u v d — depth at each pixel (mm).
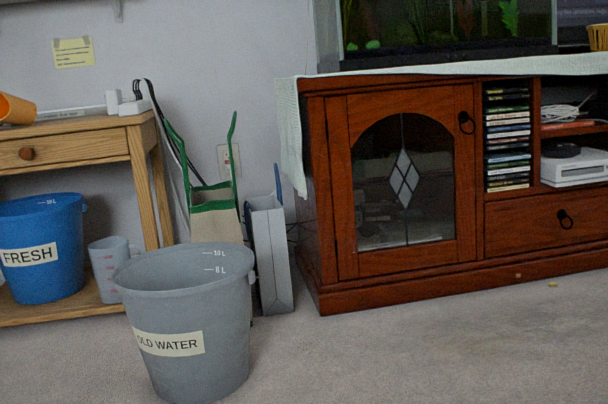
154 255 1202
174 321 984
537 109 1395
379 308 1421
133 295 975
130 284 1133
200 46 1712
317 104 1295
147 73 1703
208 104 1756
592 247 1505
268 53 1751
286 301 1439
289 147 1495
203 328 1002
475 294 1445
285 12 1731
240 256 1179
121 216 1788
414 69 1276
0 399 1124
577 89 1959
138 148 1327
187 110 1749
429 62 1361
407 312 1381
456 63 1298
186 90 1735
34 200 1620
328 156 1339
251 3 1708
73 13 1627
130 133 1316
